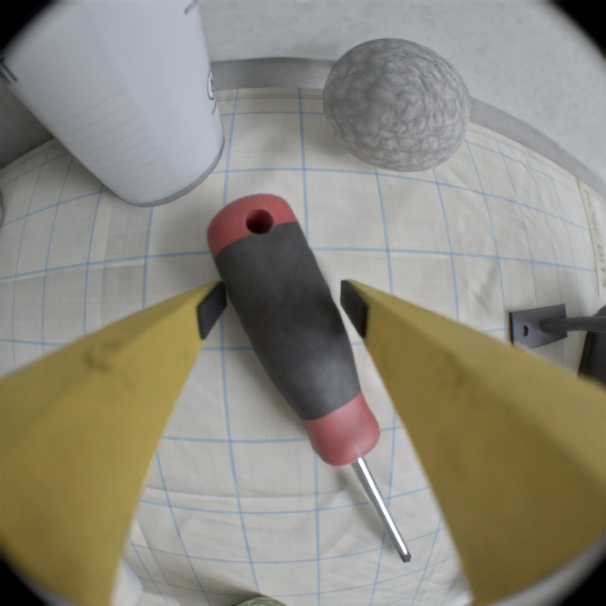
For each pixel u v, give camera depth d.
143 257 0.106
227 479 0.101
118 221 0.106
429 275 0.118
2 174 0.097
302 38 0.091
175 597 0.084
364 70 0.066
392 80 0.062
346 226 0.116
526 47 0.058
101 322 0.101
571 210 0.142
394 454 0.109
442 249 0.120
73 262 0.102
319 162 0.118
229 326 0.107
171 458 0.099
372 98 0.069
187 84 0.059
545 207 0.136
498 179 0.131
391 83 0.063
